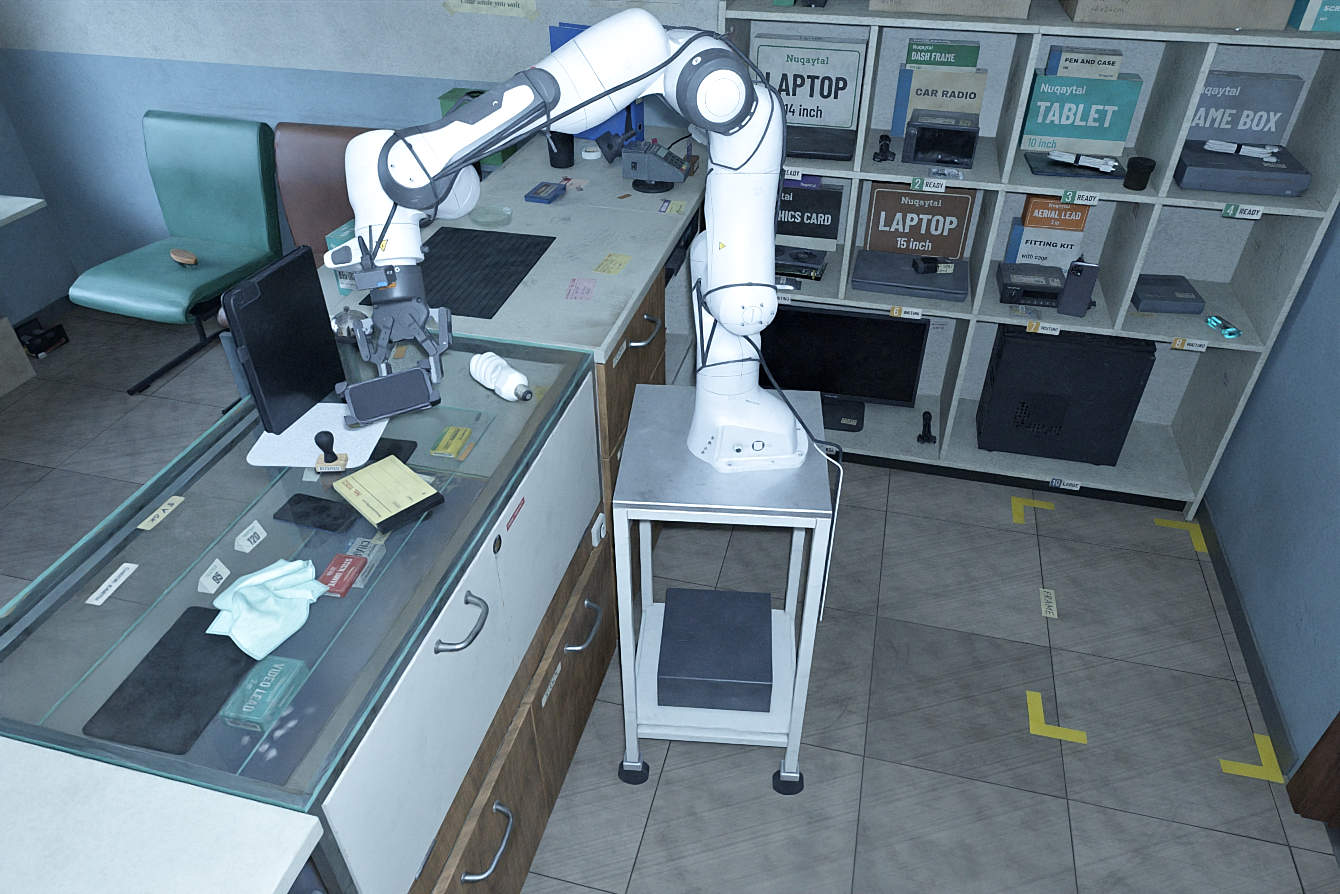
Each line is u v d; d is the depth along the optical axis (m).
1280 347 2.404
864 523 2.751
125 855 0.918
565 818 1.969
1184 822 1.959
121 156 3.461
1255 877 1.861
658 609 2.168
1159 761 2.081
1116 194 2.257
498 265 2.031
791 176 2.432
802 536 2.004
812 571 1.586
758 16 2.219
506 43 2.835
